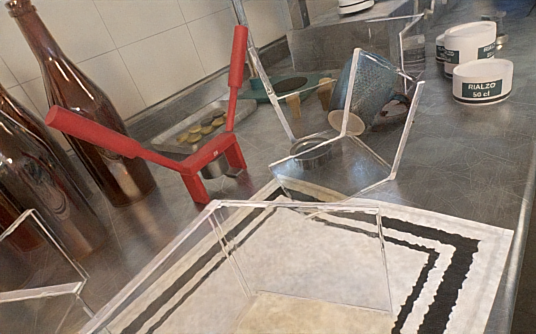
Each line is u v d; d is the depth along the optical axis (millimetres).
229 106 500
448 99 541
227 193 477
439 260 286
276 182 463
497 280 256
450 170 387
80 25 650
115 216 507
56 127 314
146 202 519
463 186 359
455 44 570
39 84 612
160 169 612
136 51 742
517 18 805
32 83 603
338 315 267
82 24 652
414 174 399
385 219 345
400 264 293
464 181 365
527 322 1059
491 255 276
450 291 259
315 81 769
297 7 815
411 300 262
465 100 507
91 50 671
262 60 1033
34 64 602
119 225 482
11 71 578
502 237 288
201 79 872
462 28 603
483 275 263
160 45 785
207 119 752
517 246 281
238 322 285
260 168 514
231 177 514
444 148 428
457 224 314
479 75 492
